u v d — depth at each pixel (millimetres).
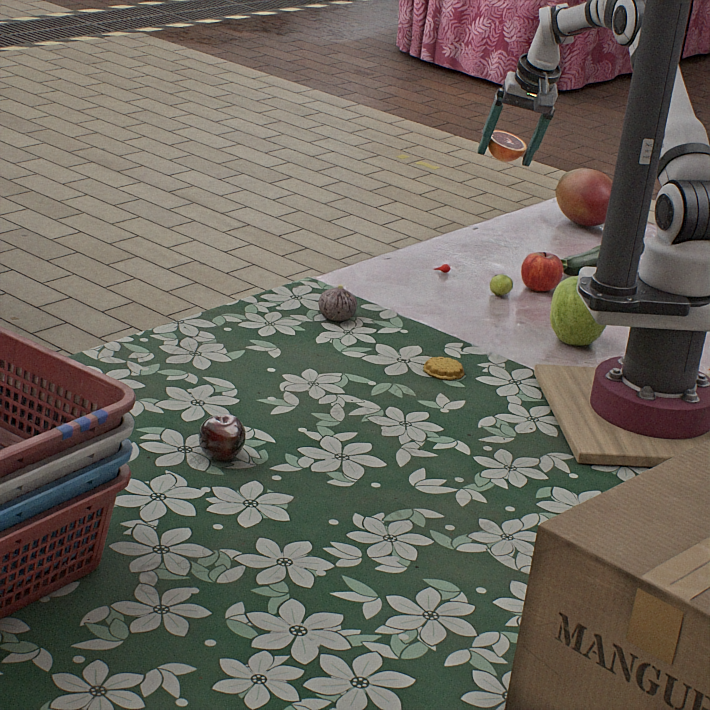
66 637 1585
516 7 6923
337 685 1562
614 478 2029
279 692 1541
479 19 7047
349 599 1705
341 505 1889
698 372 2209
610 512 1487
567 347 2409
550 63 2475
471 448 2061
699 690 1368
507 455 2055
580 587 1436
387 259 2671
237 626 1635
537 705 1506
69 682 1520
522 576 1787
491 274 2660
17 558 1575
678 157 2056
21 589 1603
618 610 1411
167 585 1691
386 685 1570
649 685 1404
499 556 1822
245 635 1622
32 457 1540
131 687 1523
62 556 1638
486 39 7035
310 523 1842
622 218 1995
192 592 1684
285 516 1851
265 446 2005
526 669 1504
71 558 1661
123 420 1648
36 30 7138
